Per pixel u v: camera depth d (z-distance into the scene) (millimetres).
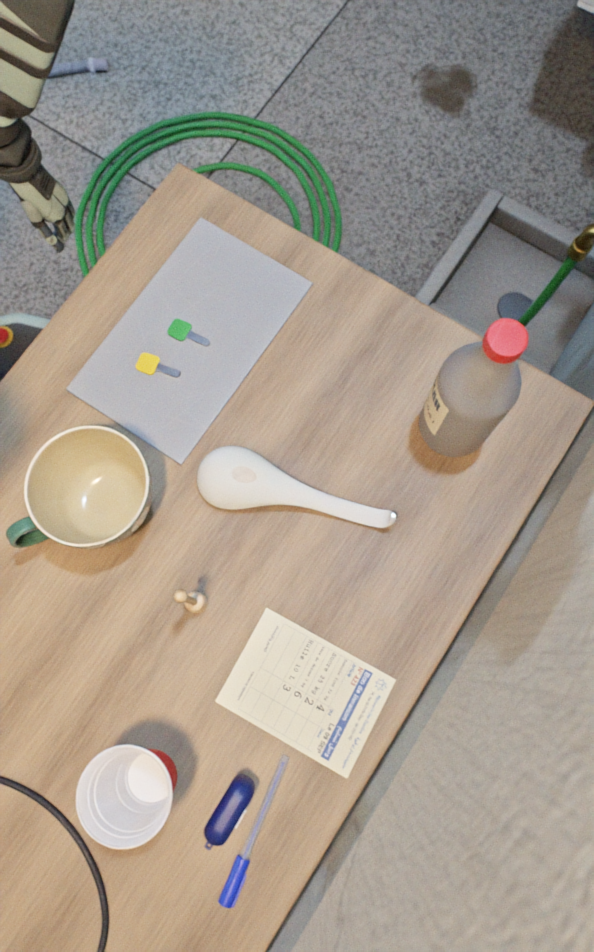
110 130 1899
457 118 1880
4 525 760
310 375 793
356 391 787
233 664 719
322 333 806
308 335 805
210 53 1952
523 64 1917
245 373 792
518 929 257
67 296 1782
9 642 730
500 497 754
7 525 760
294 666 716
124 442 709
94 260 1787
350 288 818
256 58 1944
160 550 749
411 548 743
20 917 668
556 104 1883
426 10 1969
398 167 1848
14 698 716
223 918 663
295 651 720
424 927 341
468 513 751
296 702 708
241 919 662
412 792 518
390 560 741
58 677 720
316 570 740
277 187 1825
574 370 1216
